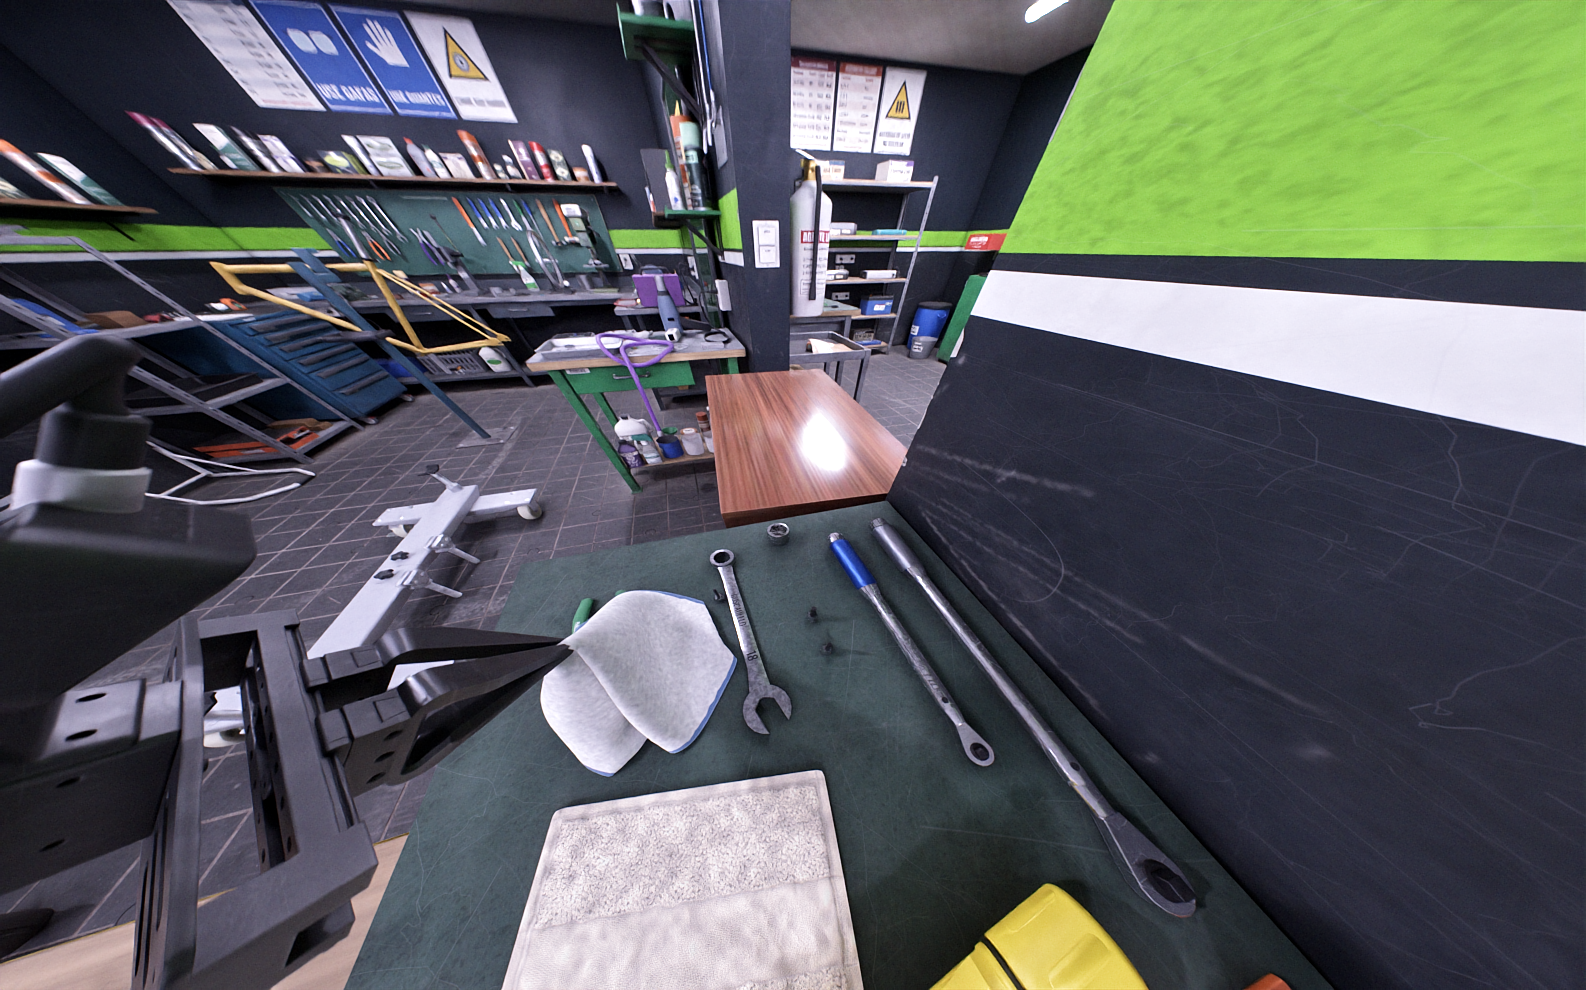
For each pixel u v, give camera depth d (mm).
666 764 225
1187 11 125
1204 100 127
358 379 2492
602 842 194
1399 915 136
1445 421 101
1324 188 109
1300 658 142
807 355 1398
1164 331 155
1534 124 82
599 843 193
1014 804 208
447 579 1246
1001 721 245
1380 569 119
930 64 2285
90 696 79
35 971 216
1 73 1514
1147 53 137
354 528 1475
